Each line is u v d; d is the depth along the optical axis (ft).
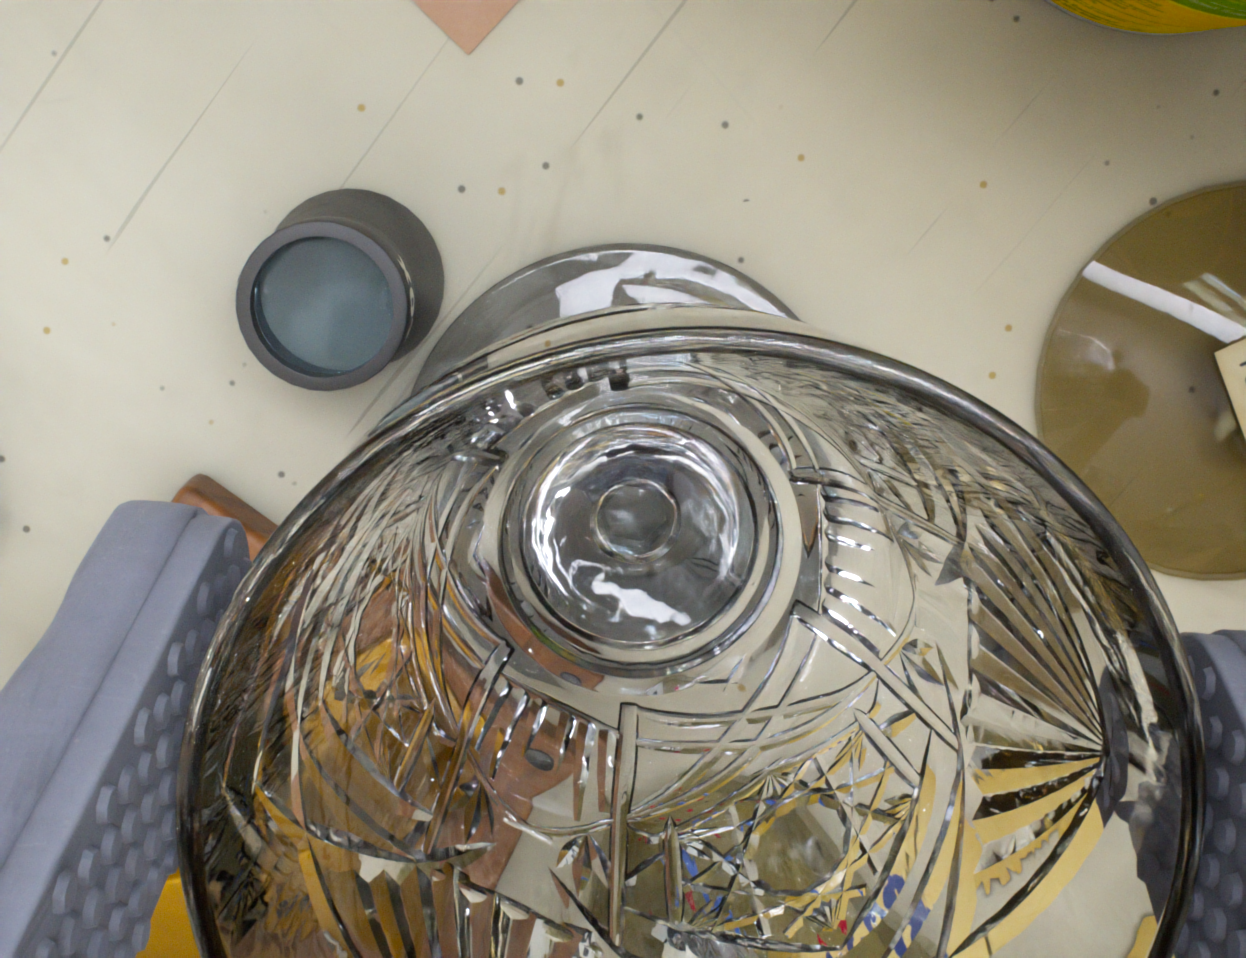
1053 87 0.793
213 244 0.800
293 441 0.827
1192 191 0.806
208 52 0.776
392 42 0.777
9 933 0.308
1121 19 0.749
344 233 0.684
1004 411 0.835
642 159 0.796
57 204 0.793
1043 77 0.791
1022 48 0.788
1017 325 0.823
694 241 0.807
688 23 0.779
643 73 0.785
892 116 0.794
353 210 0.747
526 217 0.801
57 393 0.817
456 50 0.779
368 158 0.791
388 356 0.699
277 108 0.784
